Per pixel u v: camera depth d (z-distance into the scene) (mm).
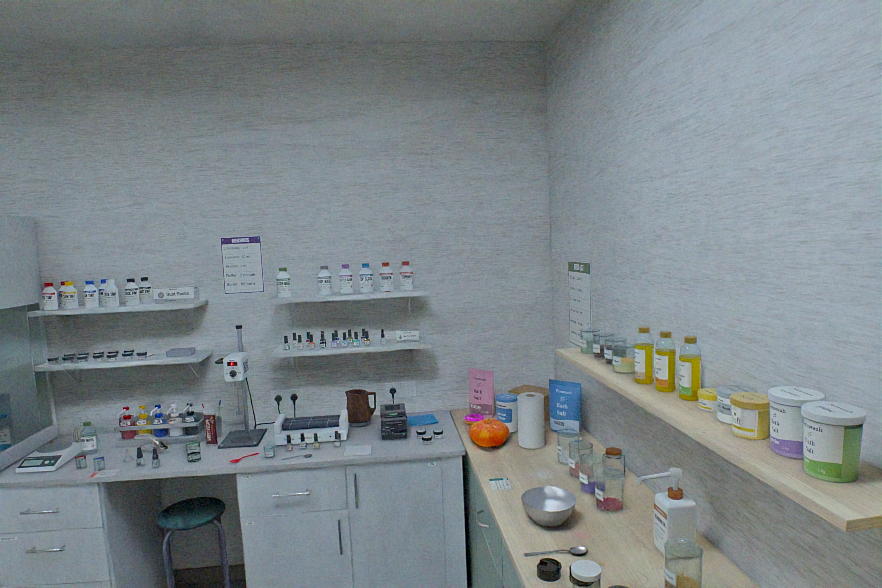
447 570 2535
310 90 2871
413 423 2843
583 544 1661
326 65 2868
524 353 3121
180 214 2859
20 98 2724
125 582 2496
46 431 2781
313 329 2985
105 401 2904
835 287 1142
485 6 2500
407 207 2979
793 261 1260
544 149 3028
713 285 1581
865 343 1073
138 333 2891
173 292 2729
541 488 1902
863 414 975
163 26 2531
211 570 3037
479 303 3068
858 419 966
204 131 2834
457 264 3035
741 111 1411
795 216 1245
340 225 2950
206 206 2869
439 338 3062
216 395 2963
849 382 1117
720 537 1599
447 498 2503
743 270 1443
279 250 2929
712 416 1392
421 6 2471
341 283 2863
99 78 2756
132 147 2804
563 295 2919
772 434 1145
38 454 2469
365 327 3014
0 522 2304
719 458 1590
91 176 2795
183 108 2813
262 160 2878
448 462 2487
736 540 1522
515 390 2943
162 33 2612
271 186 2895
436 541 2516
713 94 1525
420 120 2944
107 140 2788
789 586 1314
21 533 2318
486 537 2136
